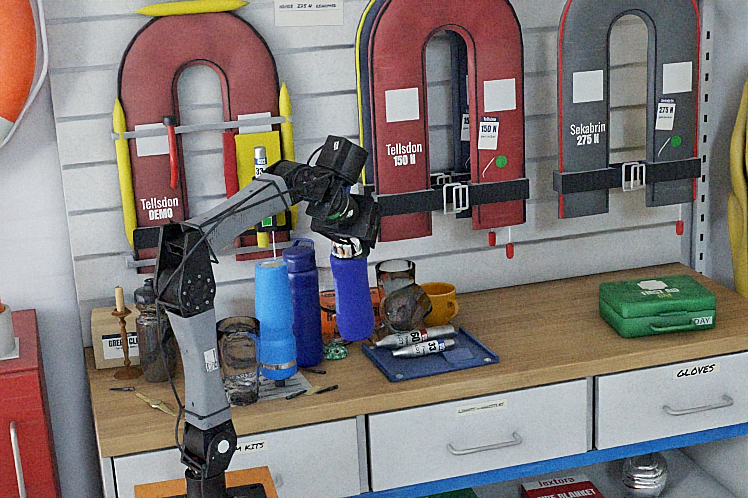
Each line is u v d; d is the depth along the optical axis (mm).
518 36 2495
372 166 2586
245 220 1833
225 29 2461
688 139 2670
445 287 2651
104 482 2190
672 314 2481
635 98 2810
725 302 2675
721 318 2580
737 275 2841
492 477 2419
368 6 2498
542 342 2498
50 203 2522
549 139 2775
